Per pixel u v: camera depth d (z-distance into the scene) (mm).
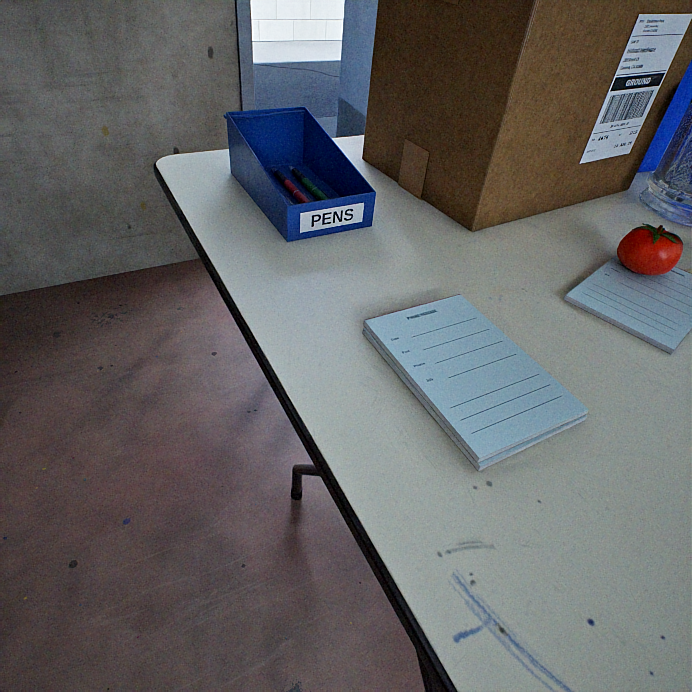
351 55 2805
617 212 638
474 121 511
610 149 610
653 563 281
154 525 1187
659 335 436
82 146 1616
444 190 581
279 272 474
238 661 989
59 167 1623
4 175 1565
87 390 1487
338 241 527
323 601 1087
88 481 1261
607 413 367
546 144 540
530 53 449
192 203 566
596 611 259
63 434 1362
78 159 1635
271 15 5278
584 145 578
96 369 1555
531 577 270
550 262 528
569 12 446
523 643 245
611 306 464
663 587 271
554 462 330
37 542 1135
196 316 1788
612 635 251
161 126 1690
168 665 974
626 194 686
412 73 566
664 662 243
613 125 583
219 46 1621
